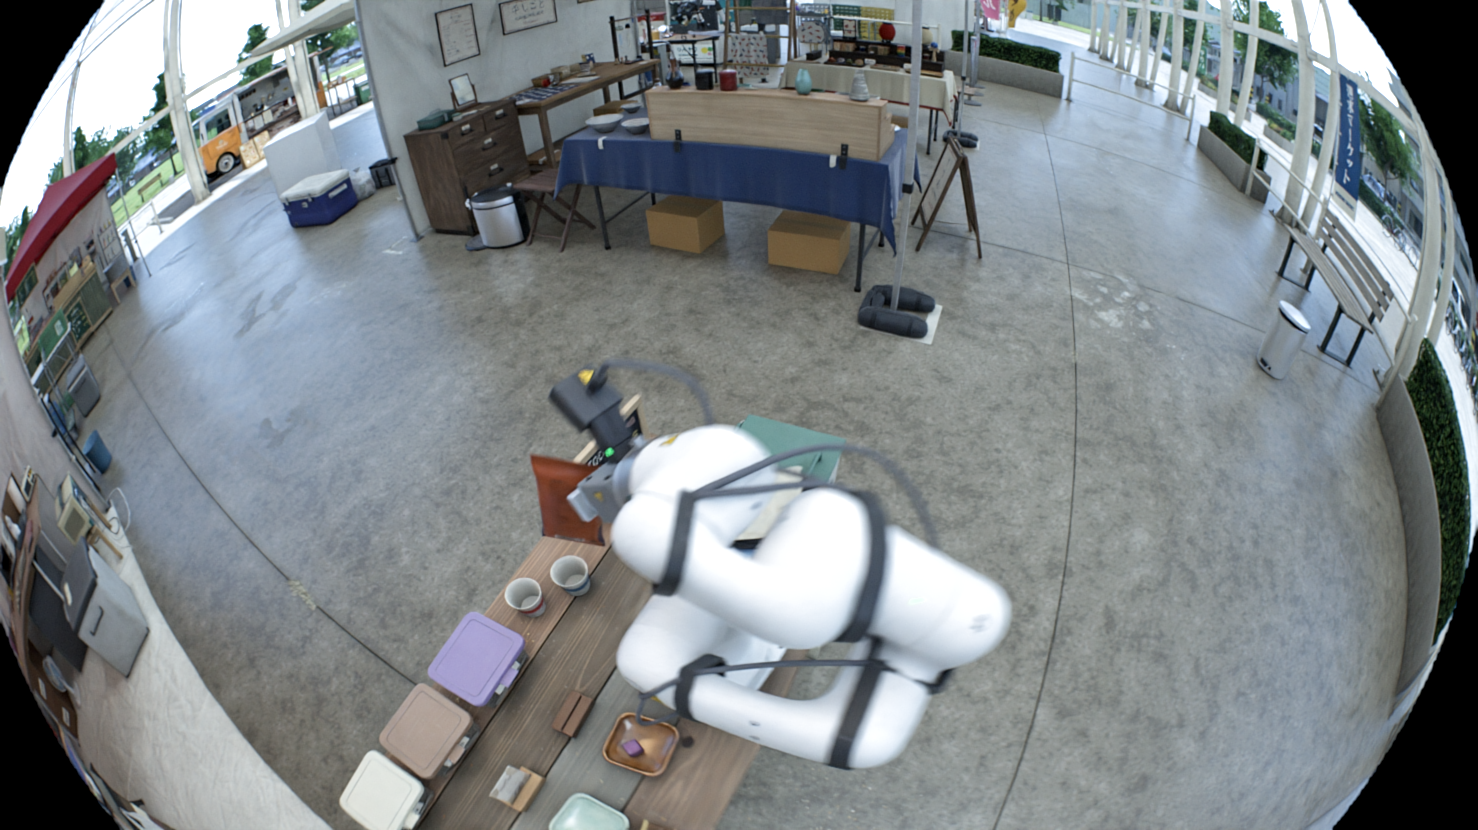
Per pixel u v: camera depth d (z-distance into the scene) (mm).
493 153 3232
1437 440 845
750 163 2318
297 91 8377
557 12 3750
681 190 2546
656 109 2303
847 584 373
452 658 685
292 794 983
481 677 666
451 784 593
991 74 6678
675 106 2260
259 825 831
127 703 946
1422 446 1033
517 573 863
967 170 2503
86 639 836
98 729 658
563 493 565
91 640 872
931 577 386
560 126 4420
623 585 845
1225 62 4531
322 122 4394
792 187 2311
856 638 381
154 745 862
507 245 3181
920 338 2367
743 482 391
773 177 2323
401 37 2626
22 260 1613
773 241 2747
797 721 410
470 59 3273
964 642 376
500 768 621
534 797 588
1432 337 1144
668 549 360
